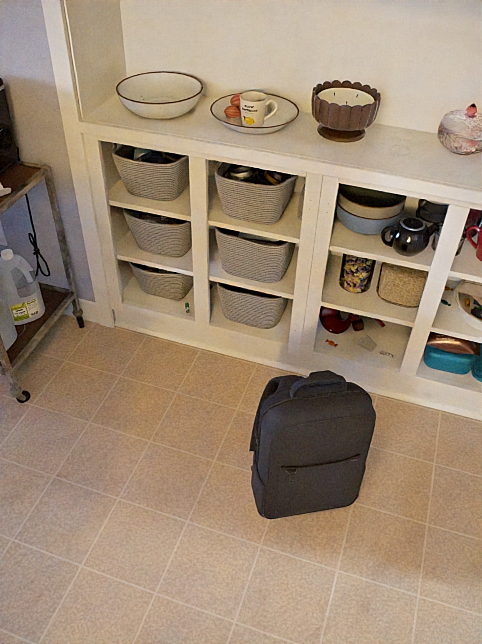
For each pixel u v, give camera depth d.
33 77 1.735
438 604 1.567
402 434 1.992
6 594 1.561
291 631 1.511
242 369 2.200
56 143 1.867
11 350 2.018
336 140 1.687
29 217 2.124
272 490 1.624
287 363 2.194
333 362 2.090
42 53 1.672
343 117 1.611
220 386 2.135
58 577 1.601
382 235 1.741
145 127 1.735
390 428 2.010
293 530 1.724
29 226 2.154
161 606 1.551
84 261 2.179
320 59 1.723
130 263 2.189
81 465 1.873
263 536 1.708
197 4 1.733
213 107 1.757
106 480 1.835
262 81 1.825
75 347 2.266
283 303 2.083
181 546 1.679
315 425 1.461
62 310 2.181
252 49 1.769
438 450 1.945
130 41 1.878
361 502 1.797
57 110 1.784
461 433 1.999
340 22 1.638
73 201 2.004
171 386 2.130
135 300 2.271
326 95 1.690
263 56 1.772
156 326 2.301
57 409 2.039
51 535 1.693
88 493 1.799
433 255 1.776
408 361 1.972
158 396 2.094
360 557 1.665
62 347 2.264
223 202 1.856
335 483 1.614
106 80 1.846
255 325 2.151
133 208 1.960
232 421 2.019
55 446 1.924
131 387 2.122
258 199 1.789
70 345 2.273
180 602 1.560
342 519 1.753
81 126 1.768
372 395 2.119
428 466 1.898
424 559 1.663
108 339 2.303
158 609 1.545
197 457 1.907
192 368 2.198
